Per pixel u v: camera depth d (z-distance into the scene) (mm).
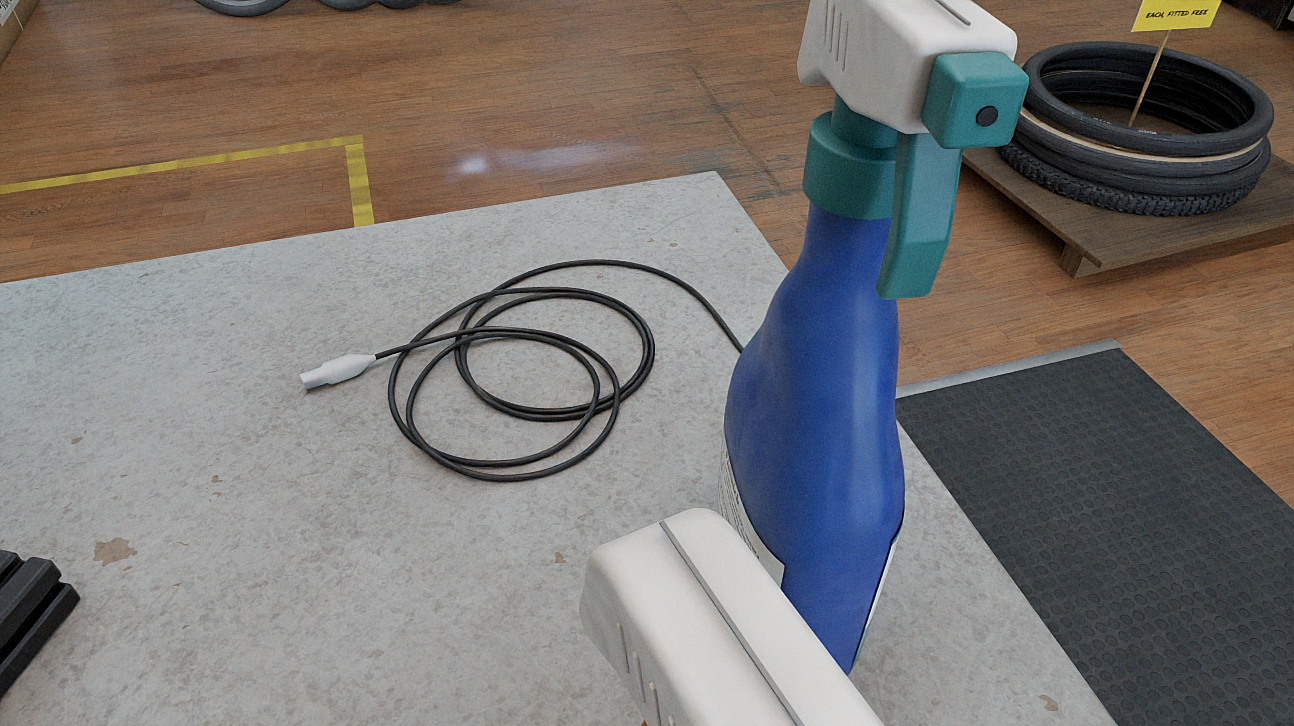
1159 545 1473
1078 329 1906
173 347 516
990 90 171
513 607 386
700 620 131
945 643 373
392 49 3044
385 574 398
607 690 357
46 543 410
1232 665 1309
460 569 400
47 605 371
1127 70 2443
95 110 2693
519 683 359
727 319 536
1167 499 1548
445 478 441
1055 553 1461
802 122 2635
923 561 404
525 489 436
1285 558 1453
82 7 3353
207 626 378
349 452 454
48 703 352
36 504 428
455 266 578
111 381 494
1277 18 3218
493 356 511
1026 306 1967
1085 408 1719
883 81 196
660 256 586
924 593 391
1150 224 2038
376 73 2895
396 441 460
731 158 2469
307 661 366
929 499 431
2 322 533
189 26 3205
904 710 351
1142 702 1266
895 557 406
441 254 588
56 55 3010
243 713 349
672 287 561
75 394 486
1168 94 2427
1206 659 1316
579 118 2652
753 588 135
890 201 237
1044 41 3111
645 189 651
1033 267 2079
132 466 446
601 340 521
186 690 356
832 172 235
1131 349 1857
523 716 348
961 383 1771
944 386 1764
